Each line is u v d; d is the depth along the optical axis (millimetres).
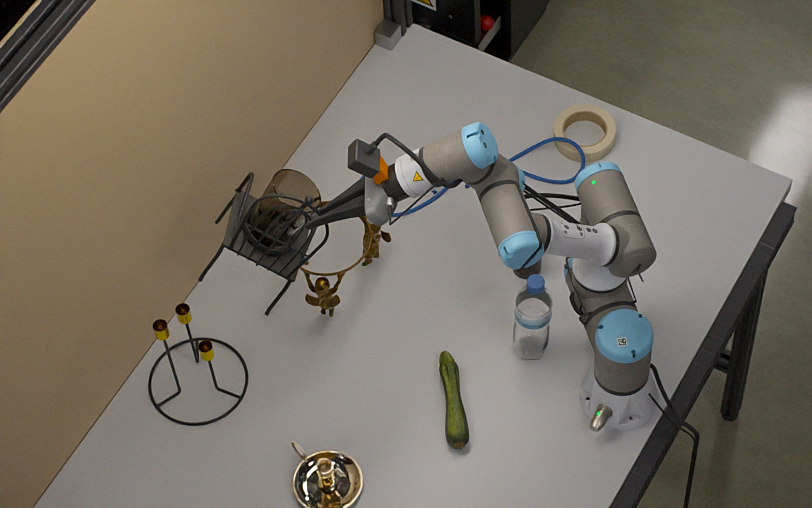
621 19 4638
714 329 3167
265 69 3159
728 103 4480
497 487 3019
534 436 3067
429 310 3209
